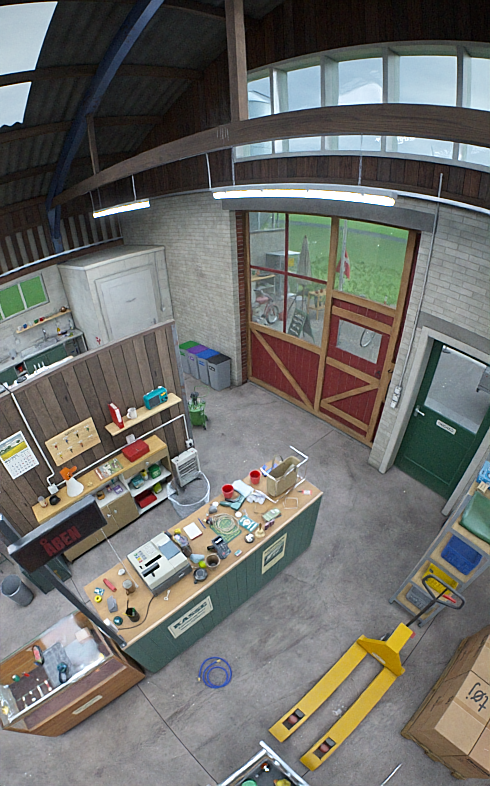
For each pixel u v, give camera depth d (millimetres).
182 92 2736
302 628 3055
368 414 4514
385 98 1561
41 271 5400
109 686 2327
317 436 4992
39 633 3013
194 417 5039
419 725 2052
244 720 2479
